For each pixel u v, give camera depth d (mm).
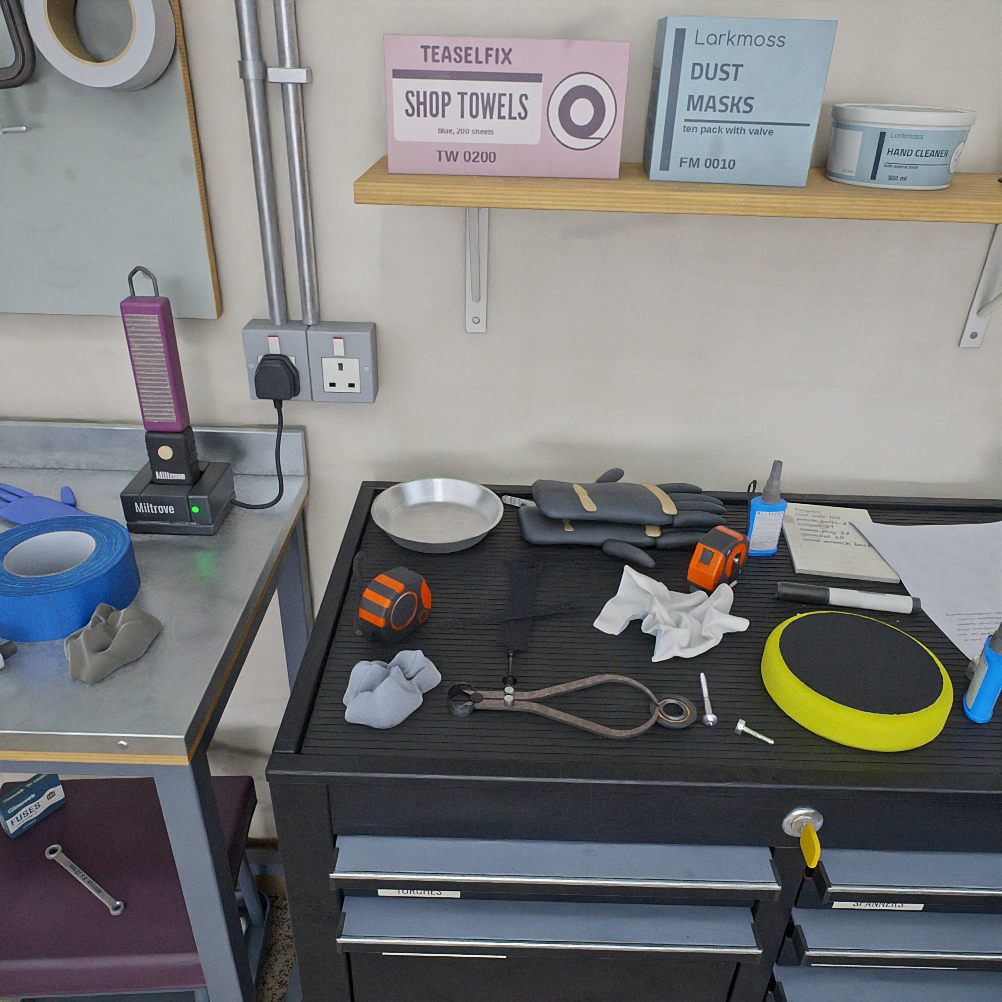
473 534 905
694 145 731
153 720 657
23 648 729
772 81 701
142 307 801
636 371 984
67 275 901
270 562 877
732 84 705
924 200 697
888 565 872
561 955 662
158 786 699
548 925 669
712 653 747
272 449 1010
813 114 710
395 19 808
